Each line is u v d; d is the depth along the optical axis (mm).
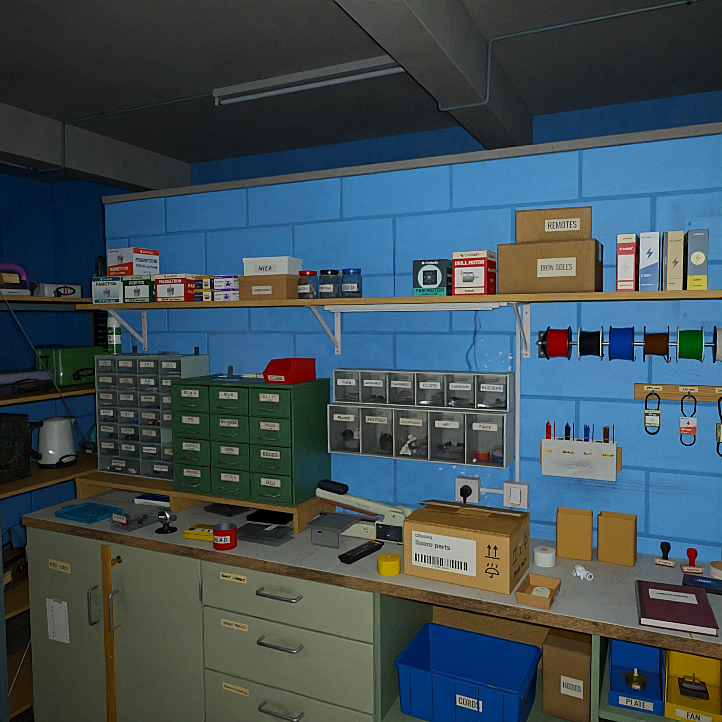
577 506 1934
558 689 1738
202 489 2210
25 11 2601
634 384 1826
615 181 1835
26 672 2622
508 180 1964
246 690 1895
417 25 2148
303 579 1788
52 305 2916
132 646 2084
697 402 1781
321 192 2242
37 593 2267
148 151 4741
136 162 4635
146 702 2072
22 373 2450
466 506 1777
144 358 2472
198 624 1959
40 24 2716
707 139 1732
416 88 3509
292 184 2289
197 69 3218
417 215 2097
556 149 1886
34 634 2287
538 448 1974
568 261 1685
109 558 2095
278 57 3078
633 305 1834
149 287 2346
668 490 1824
